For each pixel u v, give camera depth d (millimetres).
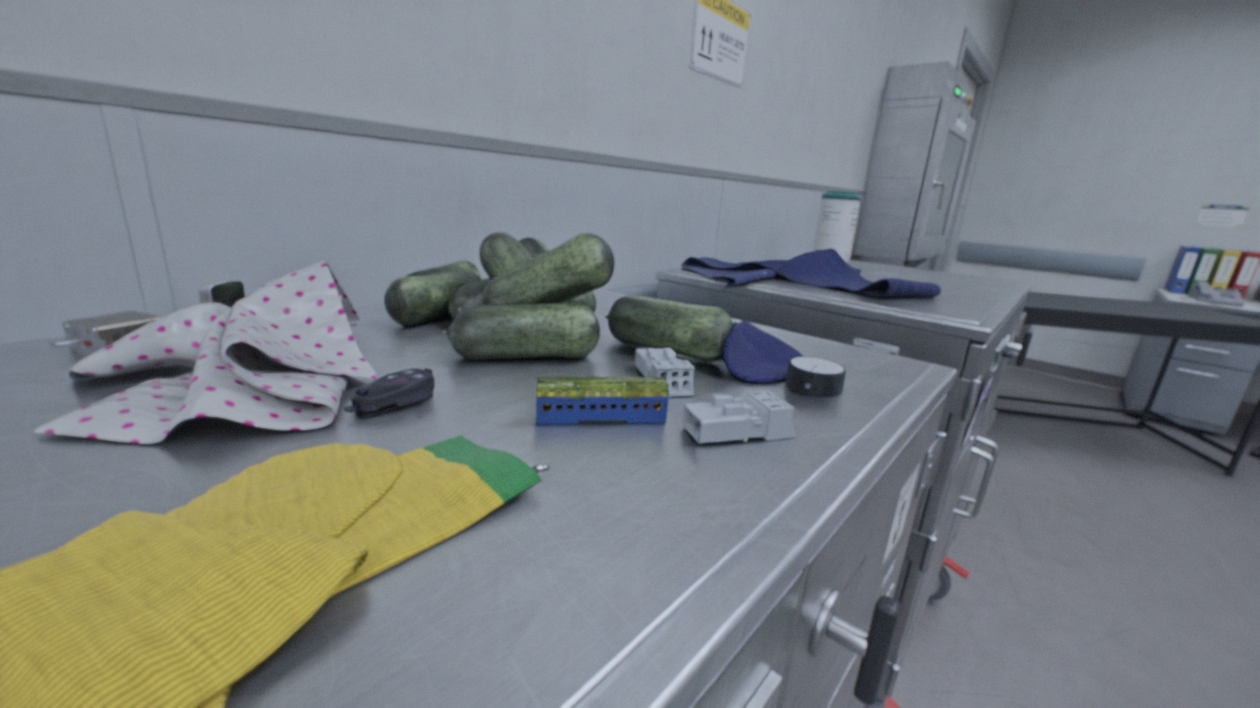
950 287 1165
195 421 336
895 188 2215
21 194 492
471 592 209
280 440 319
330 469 281
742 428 350
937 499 872
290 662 175
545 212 972
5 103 472
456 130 803
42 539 224
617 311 539
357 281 744
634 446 339
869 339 897
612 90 1026
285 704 161
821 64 1681
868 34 1908
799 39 1535
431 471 284
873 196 2278
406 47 719
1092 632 1511
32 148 490
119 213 545
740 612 214
